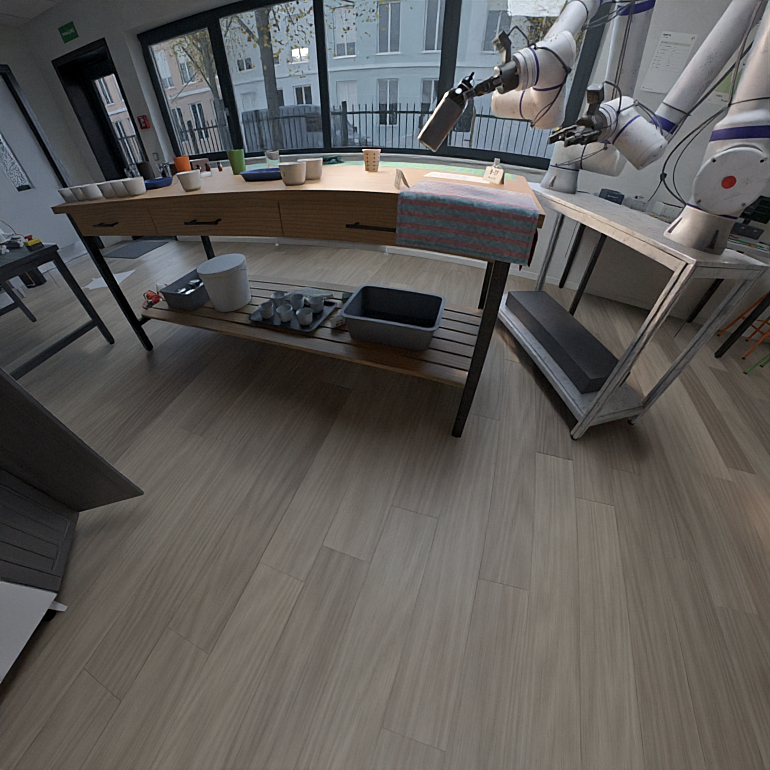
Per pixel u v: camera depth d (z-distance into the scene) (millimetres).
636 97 1442
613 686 663
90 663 661
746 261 732
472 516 1072
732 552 897
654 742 565
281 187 792
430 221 701
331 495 1129
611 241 2092
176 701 631
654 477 1154
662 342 1944
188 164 1208
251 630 780
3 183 2395
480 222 663
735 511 1013
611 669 693
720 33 499
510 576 910
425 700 671
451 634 792
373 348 1374
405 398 1490
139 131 2558
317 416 1403
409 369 1277
